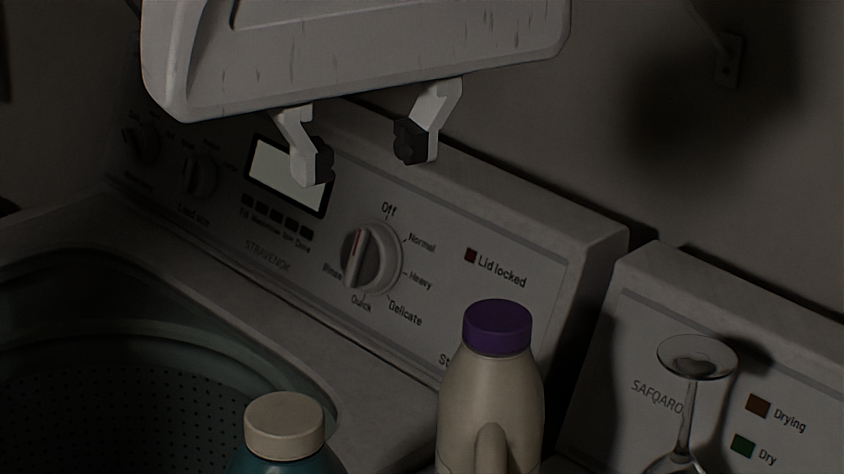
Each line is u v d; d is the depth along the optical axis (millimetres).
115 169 1652
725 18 1235
